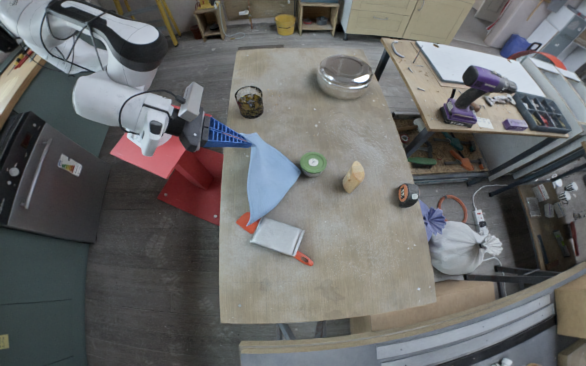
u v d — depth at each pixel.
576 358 0.275
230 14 2.046
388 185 0.656
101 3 1.598
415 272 0.546
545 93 0.771
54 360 0.654
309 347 0.433
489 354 0.366
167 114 0.372
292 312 0.511
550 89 0.735
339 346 0.422
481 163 1.195
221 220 0.613
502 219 1.298
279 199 0.616
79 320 0.970
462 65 0.783
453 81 0.736
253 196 0.562
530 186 1.131
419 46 0.831
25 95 0.739
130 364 0.925
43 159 0.771
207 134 0.443
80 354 0.866
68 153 0.981
